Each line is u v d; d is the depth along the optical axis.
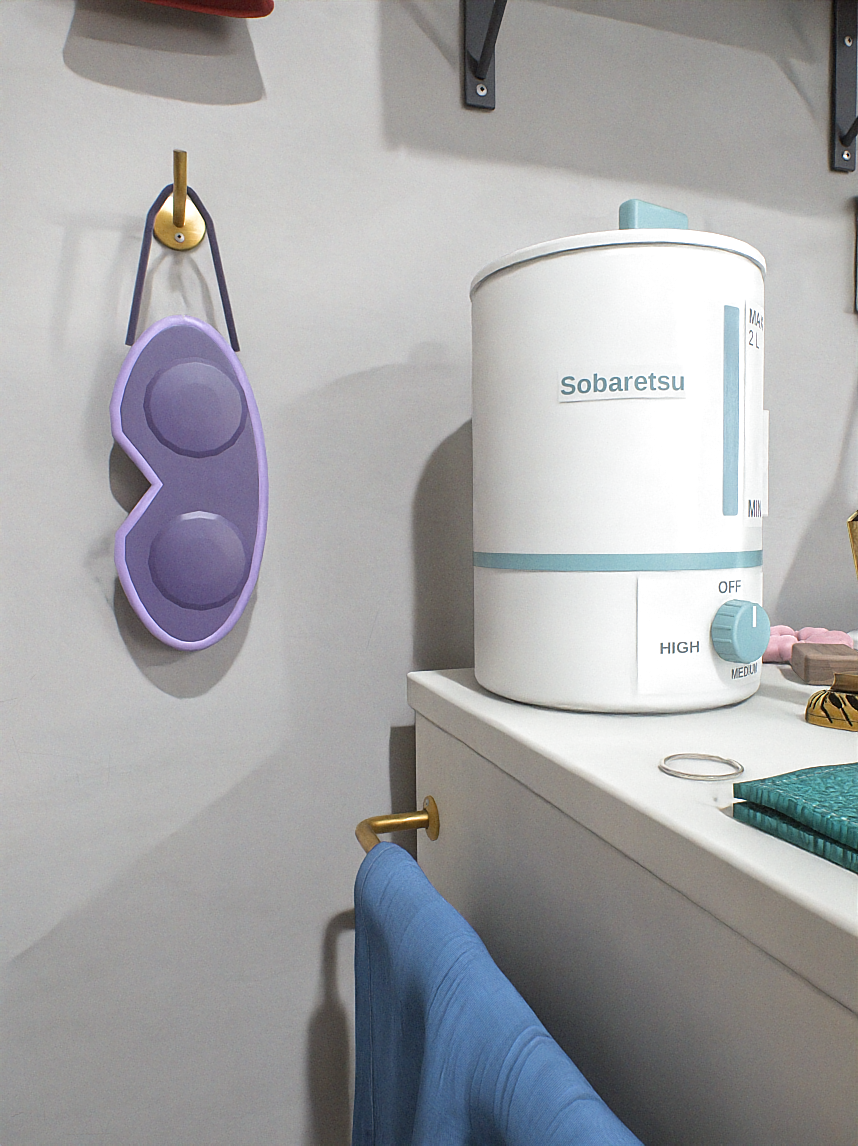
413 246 0.541
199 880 0.513
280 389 0.516
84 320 0.477
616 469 0.371
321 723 0.534
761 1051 0.212
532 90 0.564
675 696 0.376
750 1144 0.217
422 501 0.550
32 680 0.476
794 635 0.562
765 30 0.625
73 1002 0.492
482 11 0.543
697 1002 0.238
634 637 0.374
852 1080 0.184
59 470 0.476
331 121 0.519
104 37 0.474
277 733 0.525
